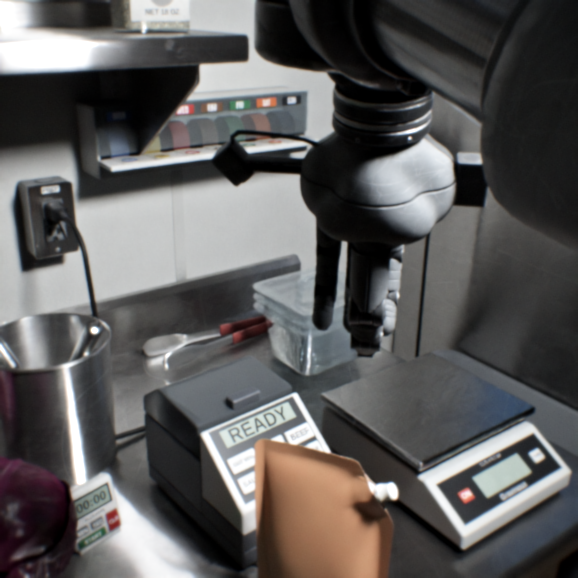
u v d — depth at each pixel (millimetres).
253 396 815
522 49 141
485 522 810
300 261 1432
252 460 773
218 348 1266
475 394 958
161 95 989
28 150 1071
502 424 895
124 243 1218
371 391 963
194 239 1299
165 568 779
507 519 838
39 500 683
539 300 1346
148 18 876
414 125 401
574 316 1291
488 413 915
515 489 853
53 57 759
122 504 876
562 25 133
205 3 1162
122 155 1087
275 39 288
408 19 206
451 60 188
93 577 766
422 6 198
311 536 679
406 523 850
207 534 829
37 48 747
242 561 767
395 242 425
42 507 681
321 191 434
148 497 889
